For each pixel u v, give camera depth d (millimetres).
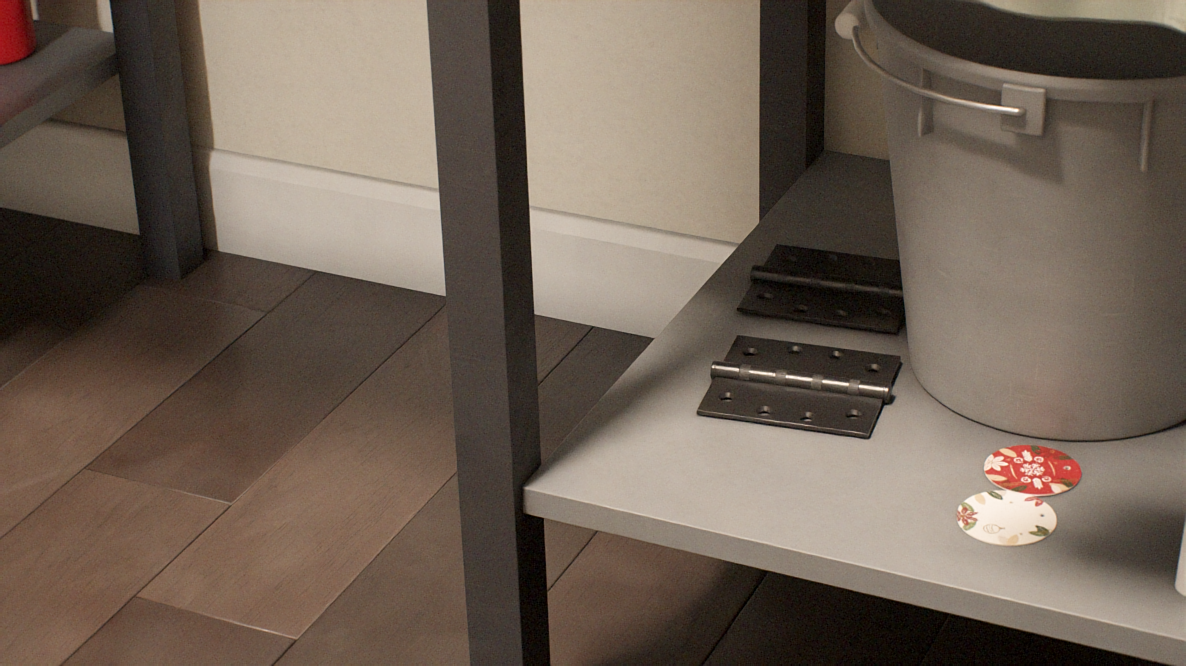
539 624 1658
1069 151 1492
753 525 1543
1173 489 1565
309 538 1943
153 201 2291
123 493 2007
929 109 1531
